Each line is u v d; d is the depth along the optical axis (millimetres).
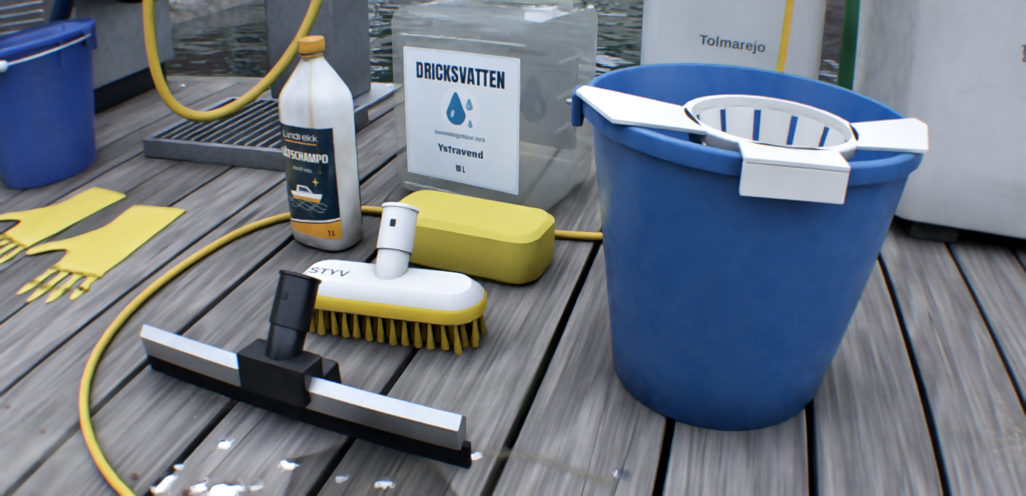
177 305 735
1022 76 757
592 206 995
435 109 939
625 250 552
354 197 852
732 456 549
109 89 1499
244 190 1034
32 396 566
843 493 502
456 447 526
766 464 538
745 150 434
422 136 966
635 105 517
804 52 1056
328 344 687
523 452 559
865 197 455
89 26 1046
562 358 677
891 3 941
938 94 809
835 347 567
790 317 506
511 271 783
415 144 976
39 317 692
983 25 749
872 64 1082
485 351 684
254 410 589
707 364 543
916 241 912
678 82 678
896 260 860
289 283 564
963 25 759
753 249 475
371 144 1220
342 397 542
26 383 582
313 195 829
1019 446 523
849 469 526
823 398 613
